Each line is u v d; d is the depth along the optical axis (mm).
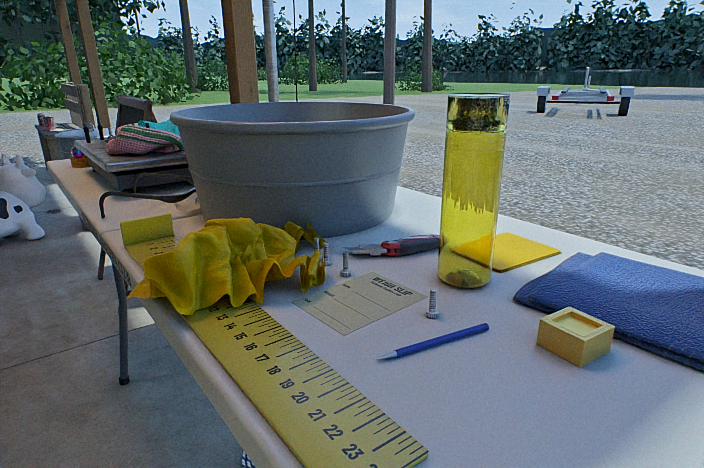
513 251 740
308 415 393
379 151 802
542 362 473
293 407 402
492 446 369
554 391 431
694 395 427
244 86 1857
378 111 1054
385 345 502
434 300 550
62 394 1578
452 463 354
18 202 2890
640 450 366
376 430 377
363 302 592
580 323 494
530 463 354
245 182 766
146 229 787
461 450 365
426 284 641
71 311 2109
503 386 437
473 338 514
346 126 729
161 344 1852
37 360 1762
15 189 2893
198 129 752
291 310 575
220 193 803
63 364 1736
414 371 459
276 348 486
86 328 1971
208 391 470
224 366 461
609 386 438
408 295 609
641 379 448
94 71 4180
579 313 504
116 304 2166
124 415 1479
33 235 2953
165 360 1751
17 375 1679
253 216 794
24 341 1884
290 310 575
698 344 470
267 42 1368
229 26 1788
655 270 626
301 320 552
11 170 2876
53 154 4319
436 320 550
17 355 1794
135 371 1690
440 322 546
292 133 715
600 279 604
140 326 1981
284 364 460
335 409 400
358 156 775
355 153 769
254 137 726
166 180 1123
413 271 682
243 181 767
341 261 718
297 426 381
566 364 469
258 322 536
